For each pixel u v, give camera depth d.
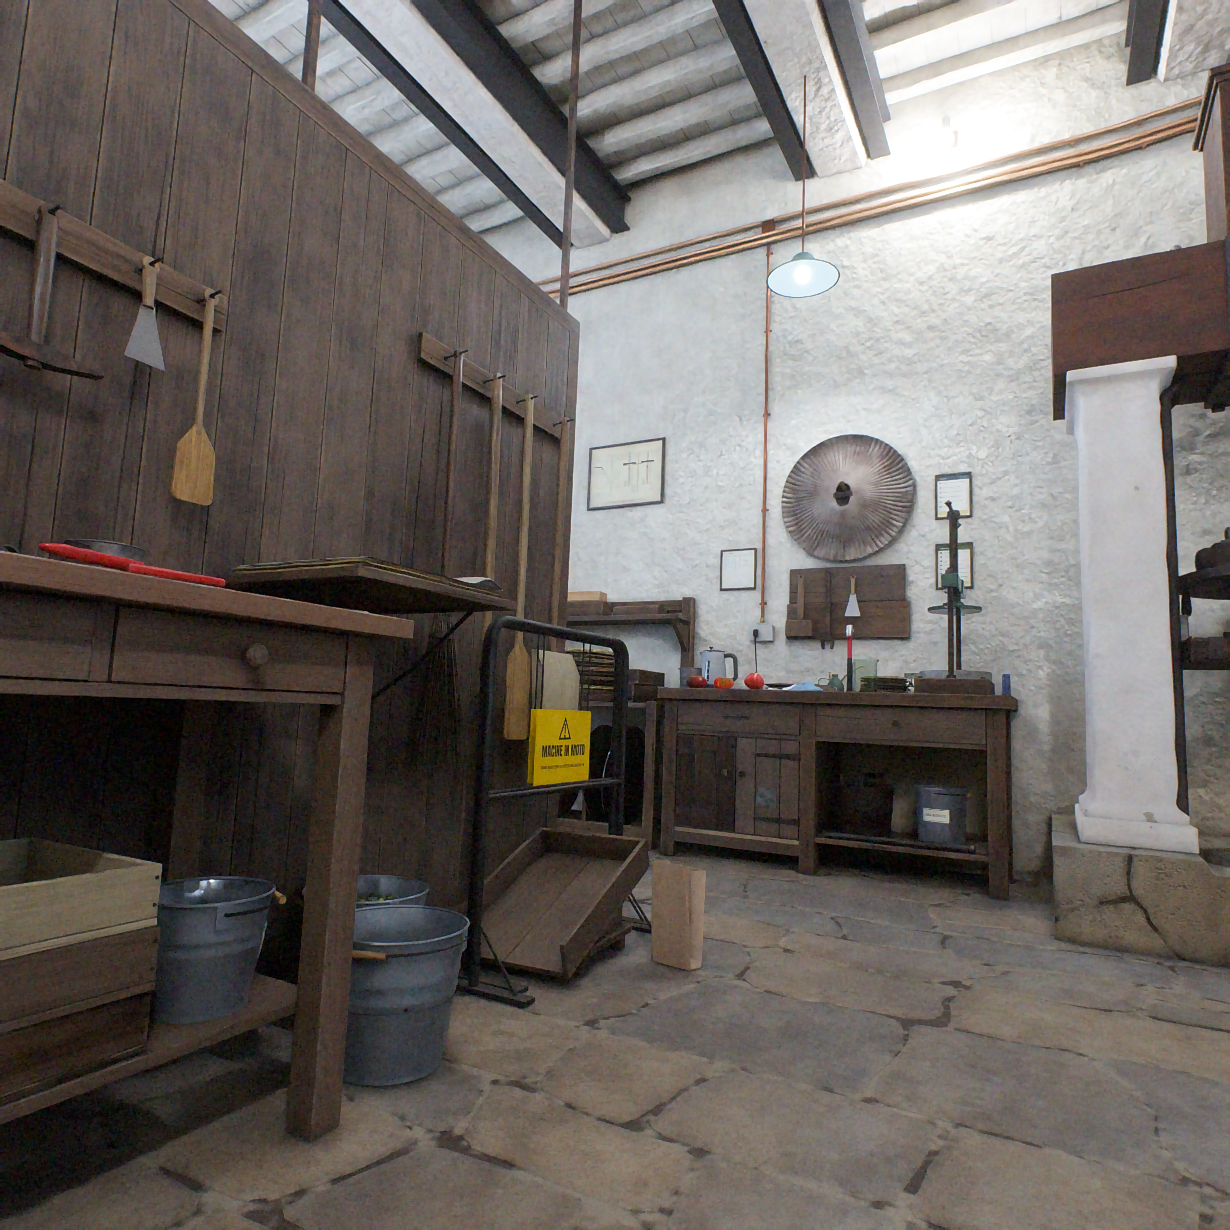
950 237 4.171
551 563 2.902
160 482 1.622
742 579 4.492
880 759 3.977
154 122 1.627
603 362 5.137
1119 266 2.905
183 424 1.668
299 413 1.930
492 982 1.973
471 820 2.470
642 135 4.621
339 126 2.058
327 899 1.295
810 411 4.426
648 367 4.968
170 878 1.503
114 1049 1.059
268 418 1.852
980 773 3.754
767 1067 1.589
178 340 1.663
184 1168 1.174
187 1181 1.148
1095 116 3.905
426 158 4.979
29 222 1.401
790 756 3.675
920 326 4.190
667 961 2.208
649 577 4.787
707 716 3.898
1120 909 2.549
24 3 1.422
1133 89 3.838
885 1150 1.302
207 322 1.651
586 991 1.977
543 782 2.236
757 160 4.775
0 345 1.309
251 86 1.831
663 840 3.929
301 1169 1.181
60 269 1.465
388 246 2.207
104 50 1.542
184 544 1.665
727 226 4.818
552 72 4.199
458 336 2.465
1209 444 3.521
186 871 1.531
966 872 3.770
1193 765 3.410
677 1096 1.461
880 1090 1.511
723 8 3.518
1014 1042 1.774
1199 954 2.431
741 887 3.246
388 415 2.193
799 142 4.518
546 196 4.805
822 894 3.168
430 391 2.346
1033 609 3.777
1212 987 2.203
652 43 3.987
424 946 1.464
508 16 3.979
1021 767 3.721
